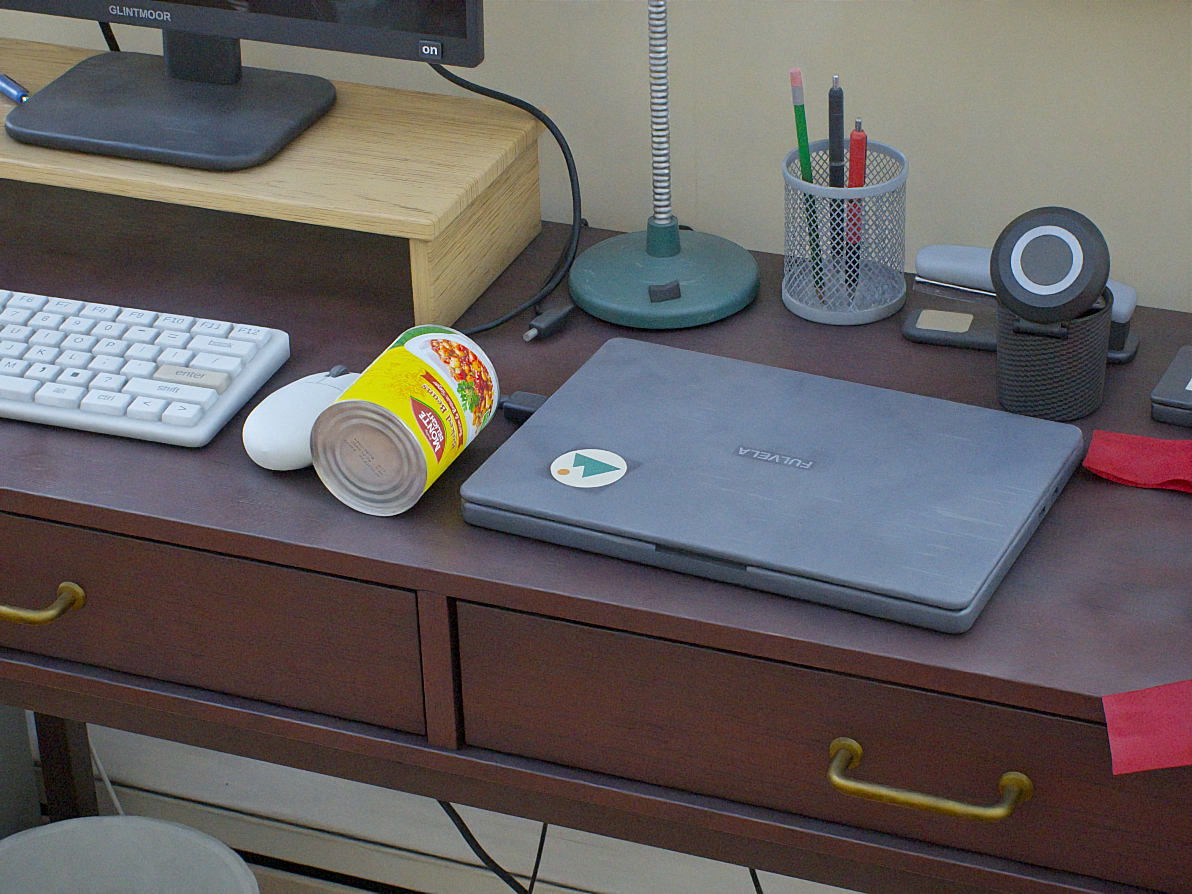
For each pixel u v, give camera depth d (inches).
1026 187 78.55
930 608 62.01
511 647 65.66
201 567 68.06
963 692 61.31
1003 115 77.81
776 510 65.11
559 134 77.78
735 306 75.21
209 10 75.48
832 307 74.65
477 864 95.44
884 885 65.46
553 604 64.36
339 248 79.79
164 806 99.50
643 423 68.78
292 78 79.72
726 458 67.21
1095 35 75.76
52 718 95.35
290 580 67.21
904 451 67.23
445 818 96.23
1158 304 78.72
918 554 63.31
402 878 96.61
